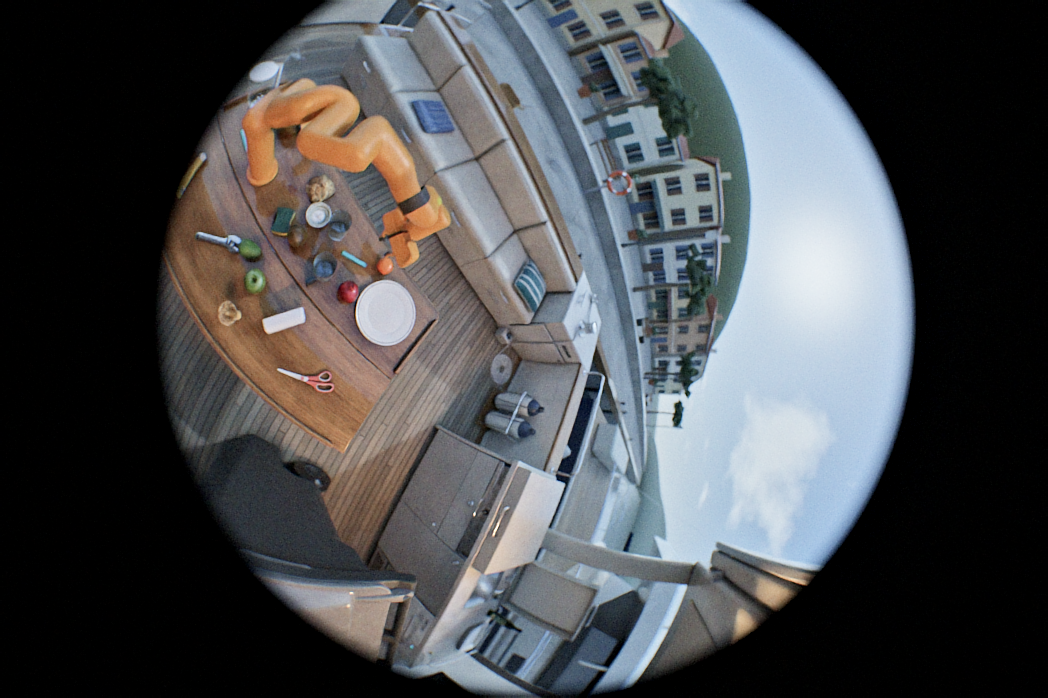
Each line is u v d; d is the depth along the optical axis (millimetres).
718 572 332
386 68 634
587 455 3315
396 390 1336
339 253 562
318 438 434
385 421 1223
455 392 1790
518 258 1910
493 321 2263
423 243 1580
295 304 433
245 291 276
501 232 1714
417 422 1440
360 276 638
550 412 1941
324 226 501
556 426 1805
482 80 1032
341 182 523
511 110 1323
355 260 611
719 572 329
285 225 363
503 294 1885
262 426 501
